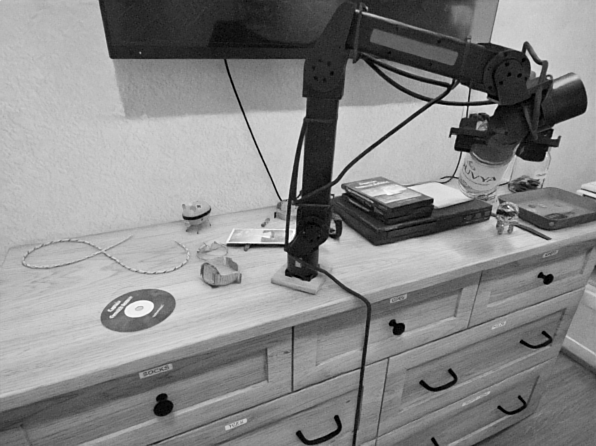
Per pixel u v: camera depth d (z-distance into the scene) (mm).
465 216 966
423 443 1132
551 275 989
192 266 790
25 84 761
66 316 642
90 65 792
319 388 809
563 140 1554
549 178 1620
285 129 1030
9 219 845
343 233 937
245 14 777
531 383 1286
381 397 924
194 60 869
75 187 873
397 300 798
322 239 686
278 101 990
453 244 894
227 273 768
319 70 553
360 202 959
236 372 699
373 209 909
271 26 808
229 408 720
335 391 837
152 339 596
